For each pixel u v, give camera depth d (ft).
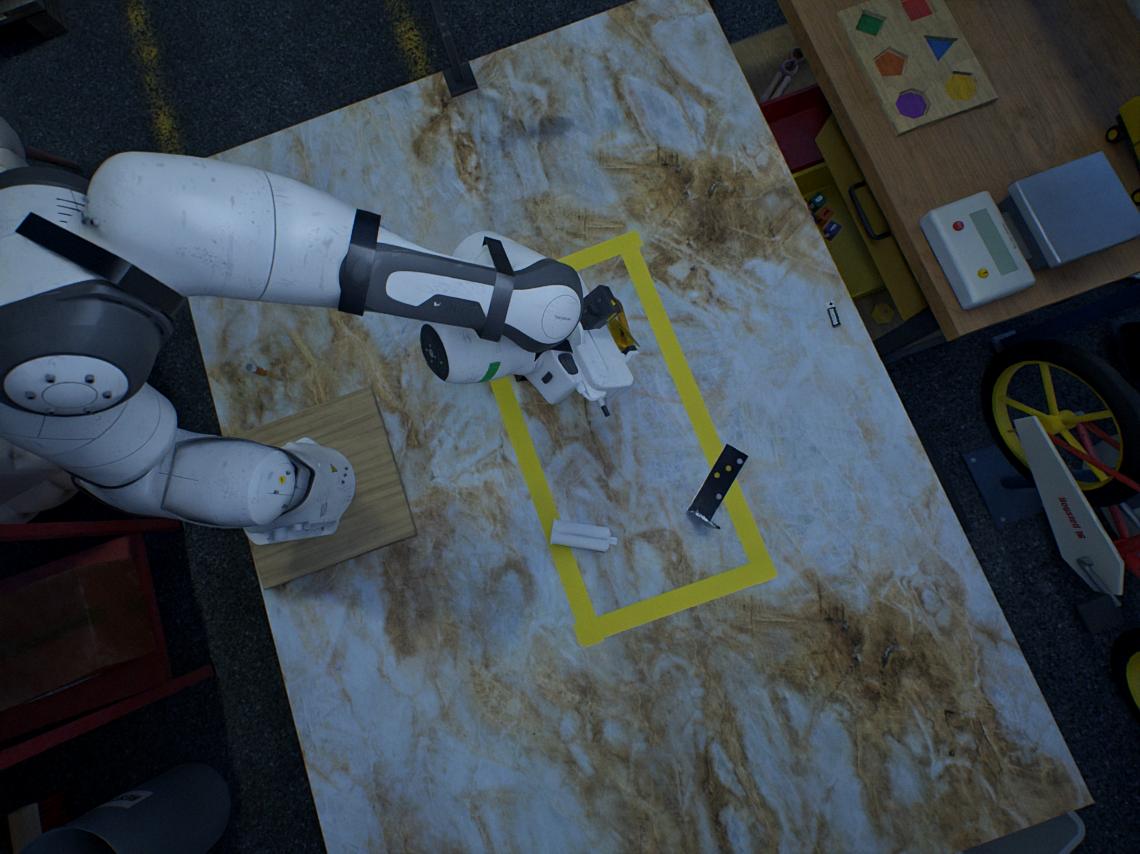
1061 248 3.226
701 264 3.530
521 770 3.120
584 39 3.842
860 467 3.271
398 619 3.293
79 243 1.291
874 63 3.740
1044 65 3.709
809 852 2.968
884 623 3.127
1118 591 3.949
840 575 3.182
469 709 3.188
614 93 3.761
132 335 1.341
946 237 3.398
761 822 3.005
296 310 3.650
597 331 2.604
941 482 3.991
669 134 3.688
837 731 3.053
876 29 3.804
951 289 3.506
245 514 2.175
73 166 7.184
